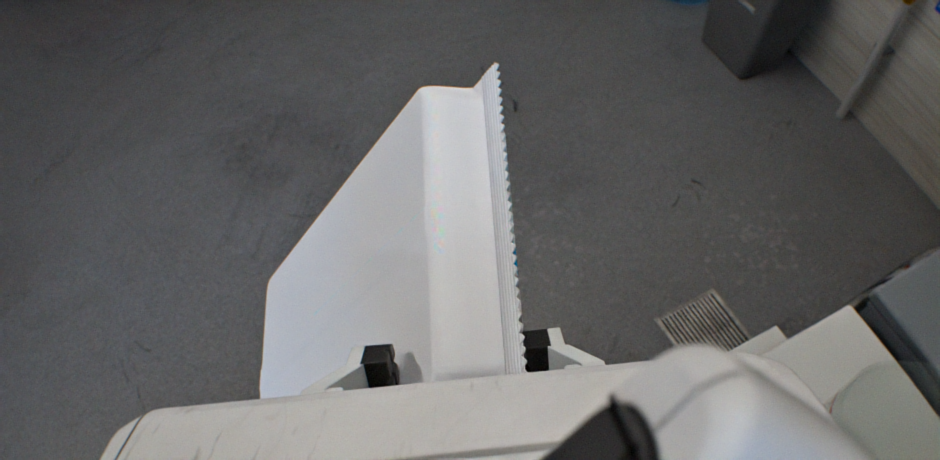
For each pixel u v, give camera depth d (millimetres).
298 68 1940
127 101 1856
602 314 1677
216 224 1690
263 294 1618
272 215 1715
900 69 1796
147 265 1625
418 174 255
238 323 1581
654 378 70
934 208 1932
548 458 75
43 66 1907
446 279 235
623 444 65
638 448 63
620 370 186
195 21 2022
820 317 1728
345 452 160
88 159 1755
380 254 270
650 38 2117
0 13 1977
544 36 2078
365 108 1892
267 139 1818
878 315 757
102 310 1563
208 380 1515
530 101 1956
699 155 1924
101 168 1743
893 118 1925
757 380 62
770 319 1712
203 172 1756
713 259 1776
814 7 1963
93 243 1640
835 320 722
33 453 1396
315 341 317
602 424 71
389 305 257
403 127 275
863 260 1818
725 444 56
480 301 234
